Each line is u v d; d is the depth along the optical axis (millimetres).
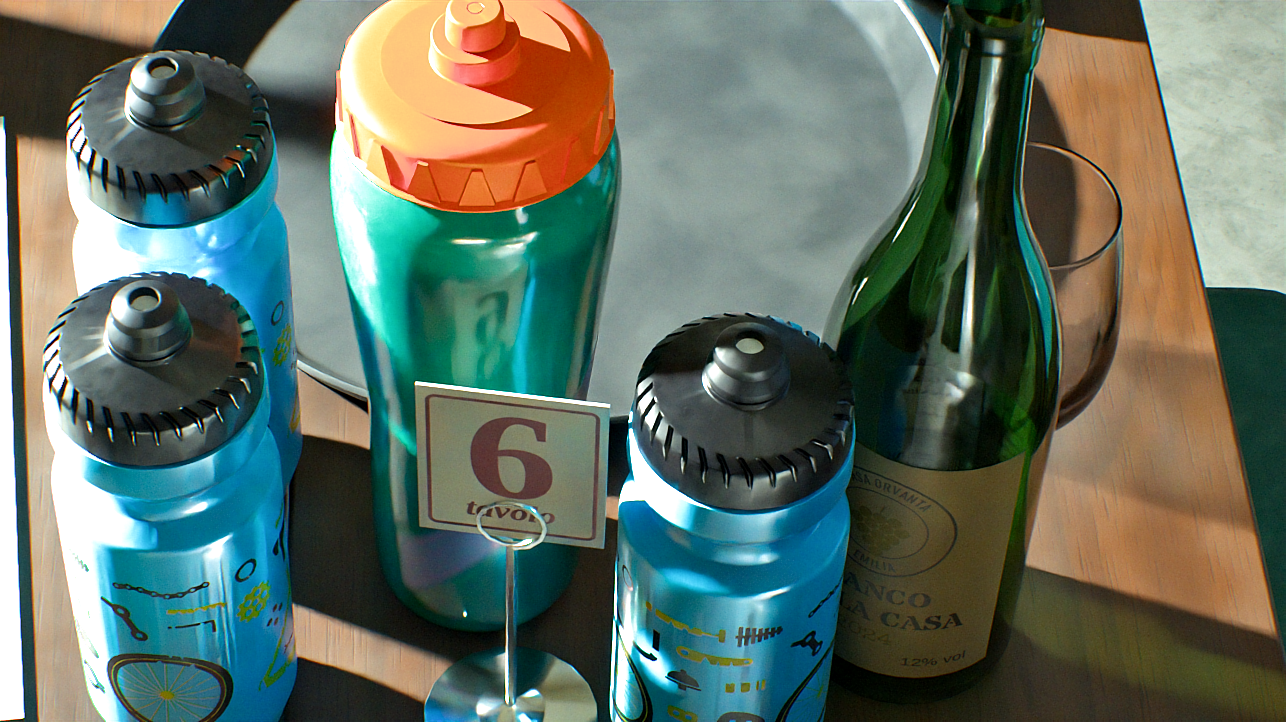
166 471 954
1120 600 1147
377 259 976
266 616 1032
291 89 1298
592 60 965
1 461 1167
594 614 1135
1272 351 1623
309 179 1265
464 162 938
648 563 987
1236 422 1591
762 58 1320
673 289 1233
